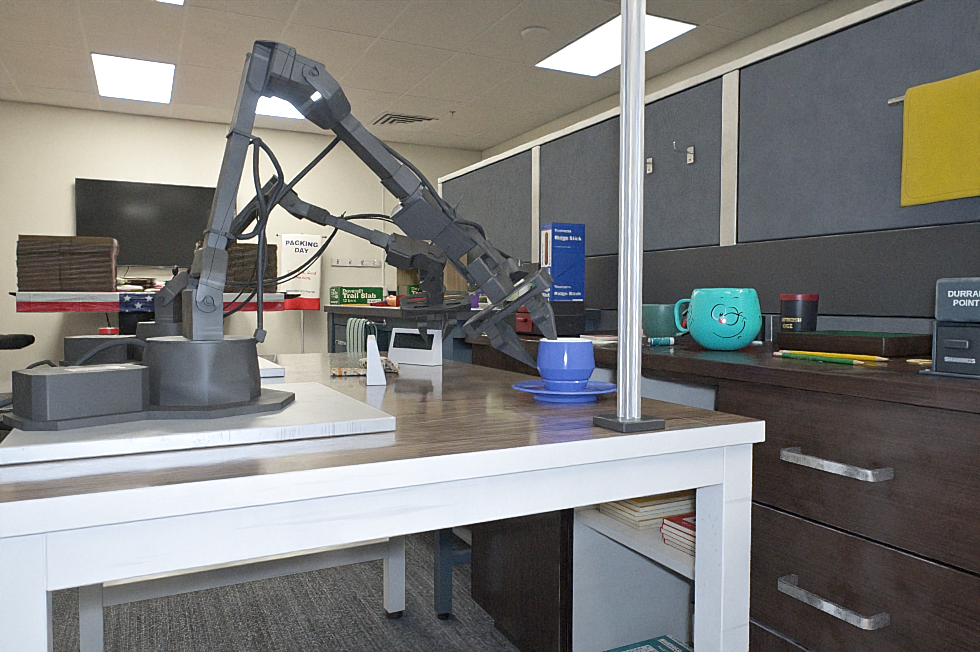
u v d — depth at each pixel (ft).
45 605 1.731
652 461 2.599
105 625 6.273
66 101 21.402
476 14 14.736
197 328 2.657
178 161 23.449
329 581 7.267
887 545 2.715
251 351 2.780
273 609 6.608
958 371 2.696
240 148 2.788
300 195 25.256
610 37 15.914
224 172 2.761
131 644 5.931
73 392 2.333
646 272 6.371
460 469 2.200
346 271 26.098
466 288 9.650
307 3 14.219
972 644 2.420
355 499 2.081
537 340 4.984
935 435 2.524
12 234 21.478
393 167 3.119
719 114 5.556
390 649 5.863
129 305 13.073
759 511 3.252
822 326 4.741
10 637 1.697
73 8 14.509
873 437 2.738
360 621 6.370
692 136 5.831
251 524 1.946
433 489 2.196
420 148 27.208
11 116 21.359
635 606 5.053
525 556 5.263
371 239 4.587
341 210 25.933
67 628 6.213
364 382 4.048
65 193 22.053
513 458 2.287
